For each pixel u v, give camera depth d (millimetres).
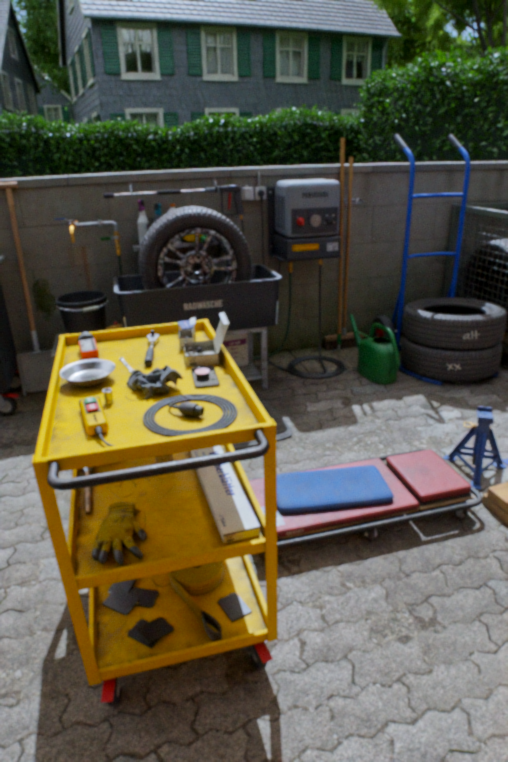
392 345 3051
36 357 3138
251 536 1289
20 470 2398
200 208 2753
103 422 1138
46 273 3099
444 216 3655
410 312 3173
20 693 1378
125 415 1226
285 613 1617
